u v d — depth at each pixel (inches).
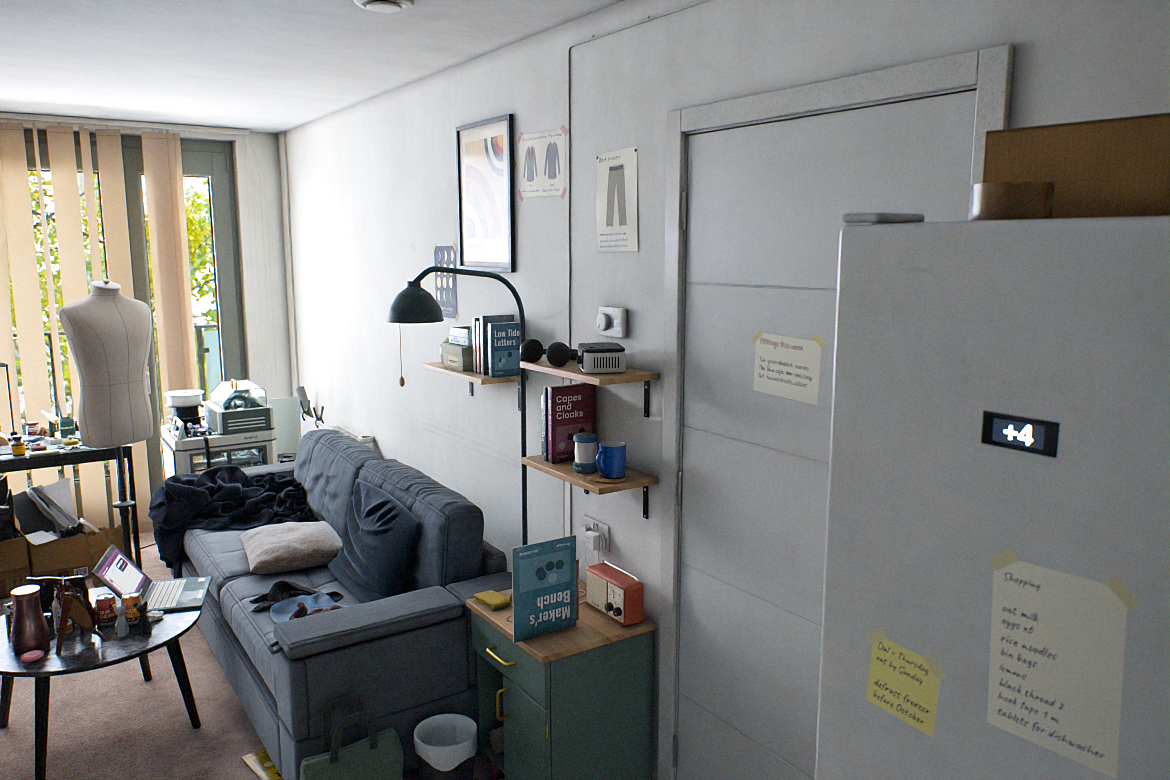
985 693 41.59
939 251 41.51
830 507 48.50
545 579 98.80
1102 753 37.22
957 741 43.10
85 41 118.30
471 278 136.37
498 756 110.50
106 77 143.63
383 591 122.08
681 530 98.97
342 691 103.02
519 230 122.70
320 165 192.28
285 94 159.77
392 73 140.28
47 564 175.14
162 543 162.07
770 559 87.38
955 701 42.99
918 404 43.22
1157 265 33.79
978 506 41.02
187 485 165.45
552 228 115.47
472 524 119.17
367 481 140.49
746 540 90.03
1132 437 35.11
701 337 92.99
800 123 79.19
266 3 99.73
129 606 121.94
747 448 88.68
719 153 88.22
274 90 155.65
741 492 90.00
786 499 84.82
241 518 165.42
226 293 215.15
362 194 172.48
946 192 67.78
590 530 113.39
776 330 83.92
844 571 48.08
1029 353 38.32
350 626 103.96
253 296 217.21
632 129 99.47
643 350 101.47
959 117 66.32
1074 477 37.18
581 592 111.92
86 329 154.73
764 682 89.70
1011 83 62.60
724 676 94.83
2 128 181.25
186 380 206.77
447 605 110.10
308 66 134.80
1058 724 38.72
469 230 134.67
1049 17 60.07
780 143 81.38
